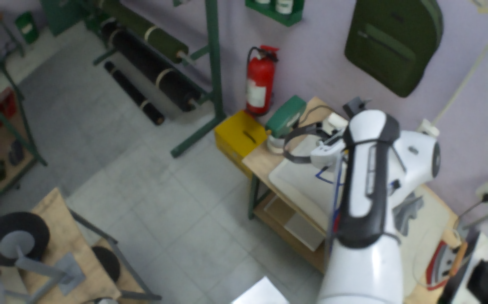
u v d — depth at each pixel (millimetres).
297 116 1038
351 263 266
